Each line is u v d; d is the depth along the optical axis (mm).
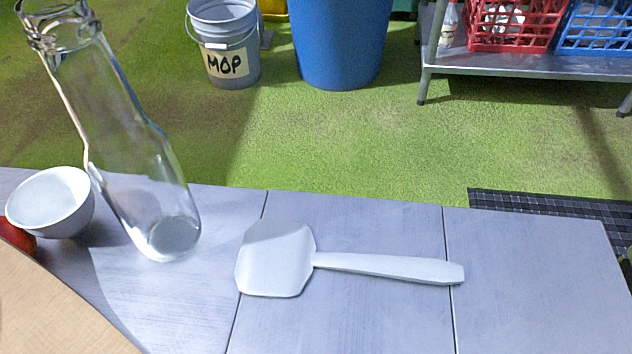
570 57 1748
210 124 1855
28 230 359
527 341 328
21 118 1911
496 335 332
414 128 1805
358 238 394
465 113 1862
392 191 1570
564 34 1693
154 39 2341
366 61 1887
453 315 345
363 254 373
